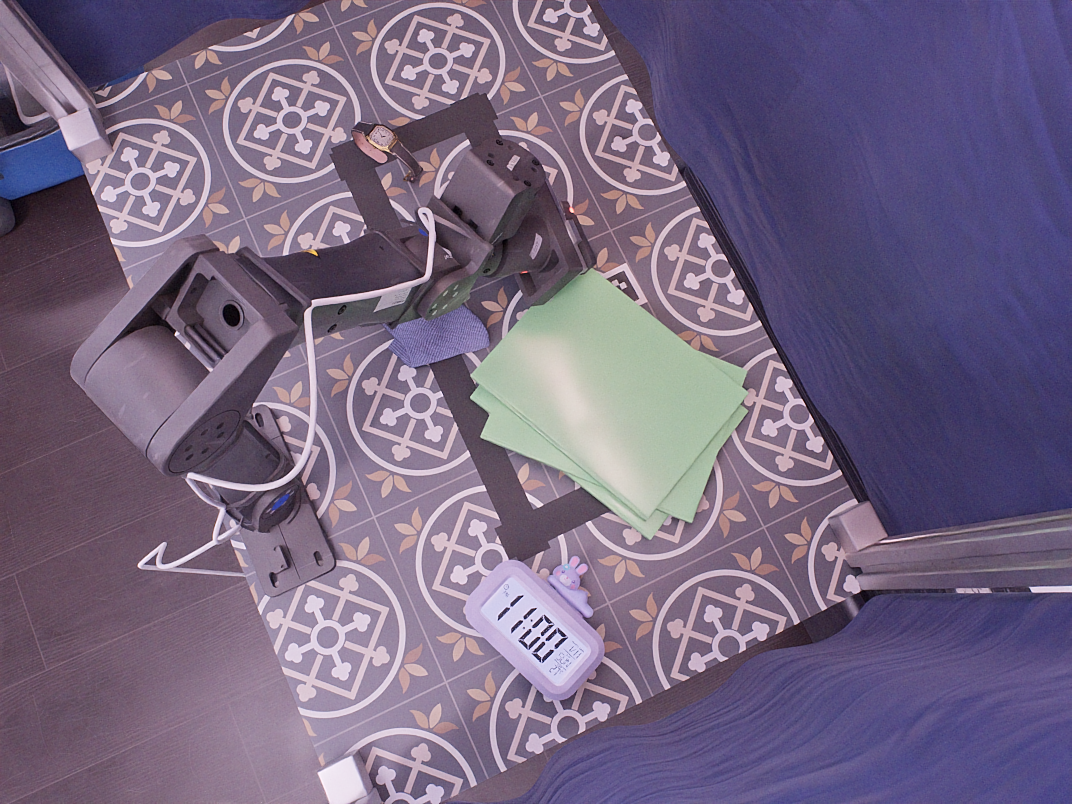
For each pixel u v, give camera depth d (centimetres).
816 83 71.2
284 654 88.9
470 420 94.3
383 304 66.8
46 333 176.9
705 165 97.6
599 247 98.8
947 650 66.1
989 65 52.3
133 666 164.3
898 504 88.0
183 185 99.0
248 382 53.8
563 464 90.9
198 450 55.6
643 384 91.9
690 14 83.6
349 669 88.8
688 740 75.0
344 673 88.7
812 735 60.6
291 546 90.1
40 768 160.2
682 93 92.2
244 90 101.6
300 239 98.0
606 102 102.5
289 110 101.2
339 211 98.8
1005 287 58.7
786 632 168.6
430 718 88.1
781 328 94.9
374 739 87.5
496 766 87.3
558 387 91.6
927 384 73.9
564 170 100.6
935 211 62.2
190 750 161.5
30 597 166.3
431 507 92.4
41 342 176.5
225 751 161.6
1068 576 57.3
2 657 163.9
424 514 92.2
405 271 67.7
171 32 100.4
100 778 160.1
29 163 164.8
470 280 75.5
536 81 102.8
